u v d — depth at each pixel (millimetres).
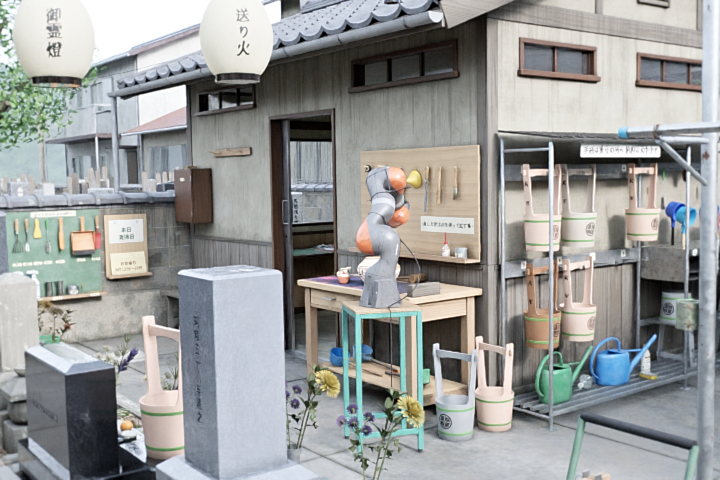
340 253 6335
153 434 3165
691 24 6284
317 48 5242
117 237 7938
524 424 4984
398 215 5020
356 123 6083
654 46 6013
